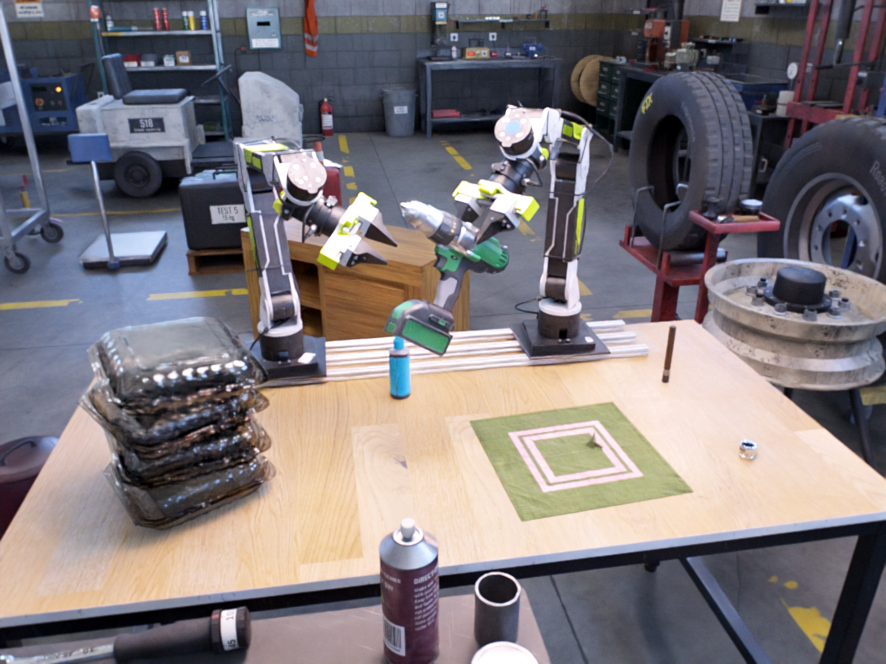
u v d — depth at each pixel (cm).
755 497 114.8
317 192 114.1
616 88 795.3
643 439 130.3
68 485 119.3
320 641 86.0
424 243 307.6
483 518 110.9
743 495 115.3
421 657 81.2
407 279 287.1
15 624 94.3
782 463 123.2
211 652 84.6
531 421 136.3
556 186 148.7
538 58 858.6
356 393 146.9
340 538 107.0
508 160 121.7
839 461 123.5
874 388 274.2
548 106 946.8
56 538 107.3
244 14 847.0
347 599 102.7
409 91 865.5
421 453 127.1
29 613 94.0
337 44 876.3
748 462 123.6
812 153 299.1
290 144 631.6
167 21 811.9
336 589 101.7
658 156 331.7
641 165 319.0
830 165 291.0
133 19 831.5
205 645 82.6
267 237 144.4
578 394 145.7
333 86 895.7
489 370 155.5
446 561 102.4
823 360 221.3
